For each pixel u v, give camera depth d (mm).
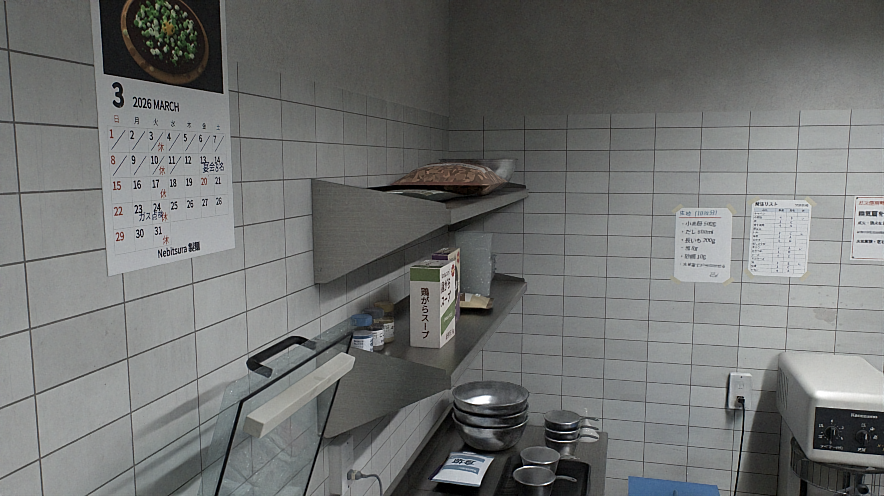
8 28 726
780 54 2249
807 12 2215
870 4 2169
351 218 1425
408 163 2085
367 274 1776
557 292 2524
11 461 746
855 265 2268
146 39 933
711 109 2320
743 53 2275
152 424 970
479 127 2523
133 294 925
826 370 2065
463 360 1528
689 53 2316
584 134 2433
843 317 2295
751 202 2322
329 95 1516
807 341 2332
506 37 2460
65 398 816
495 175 2030
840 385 1926
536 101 2461
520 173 2506
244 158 1184
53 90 785
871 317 2274
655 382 2475
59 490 811
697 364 2431
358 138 1688
